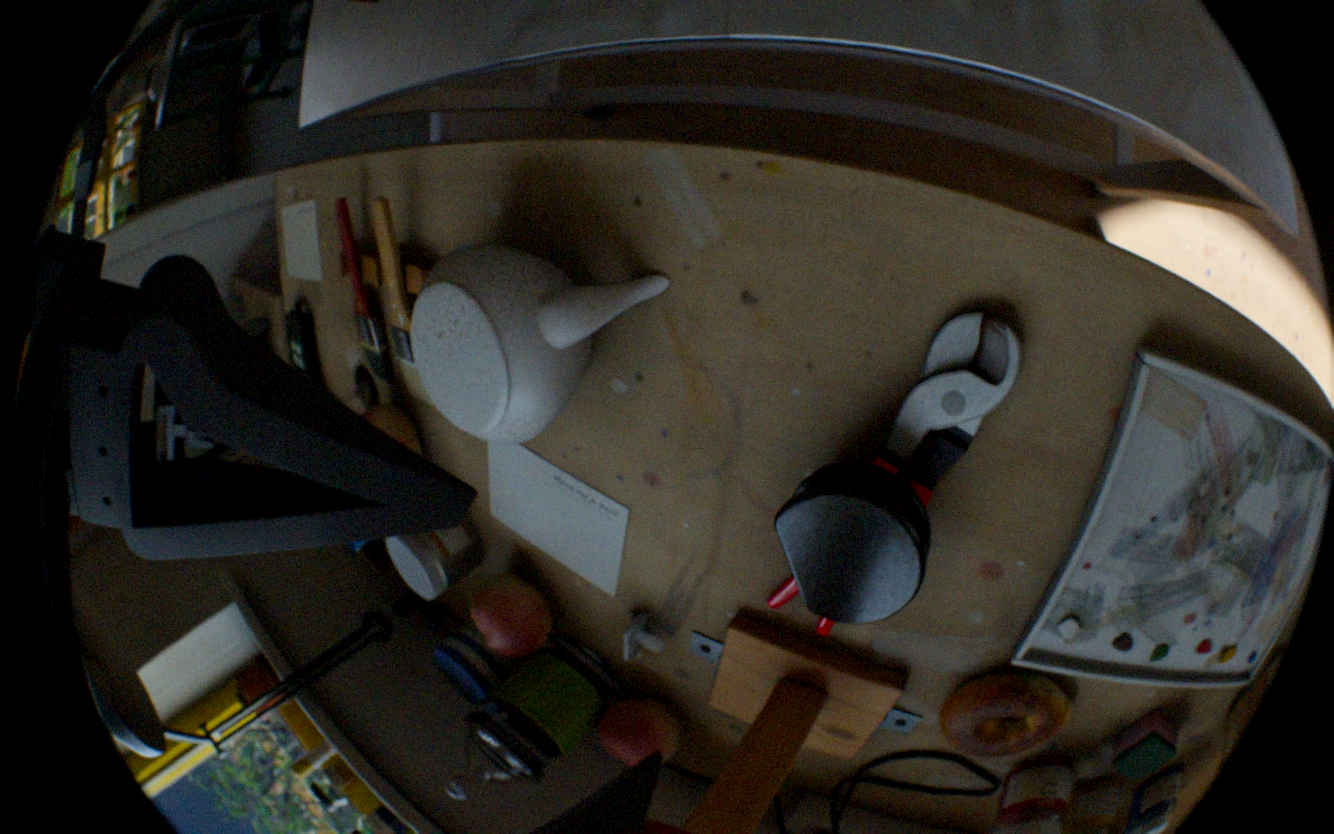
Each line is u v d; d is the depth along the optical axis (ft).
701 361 1.043
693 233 0.950
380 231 1.259
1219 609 0.535
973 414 0.770
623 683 1.665
